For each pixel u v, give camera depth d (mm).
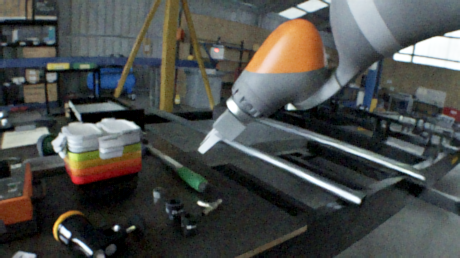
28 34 4705
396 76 10131
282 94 487
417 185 1291
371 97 5581
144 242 499
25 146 936
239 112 527
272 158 991
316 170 1433
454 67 8423
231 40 7784
